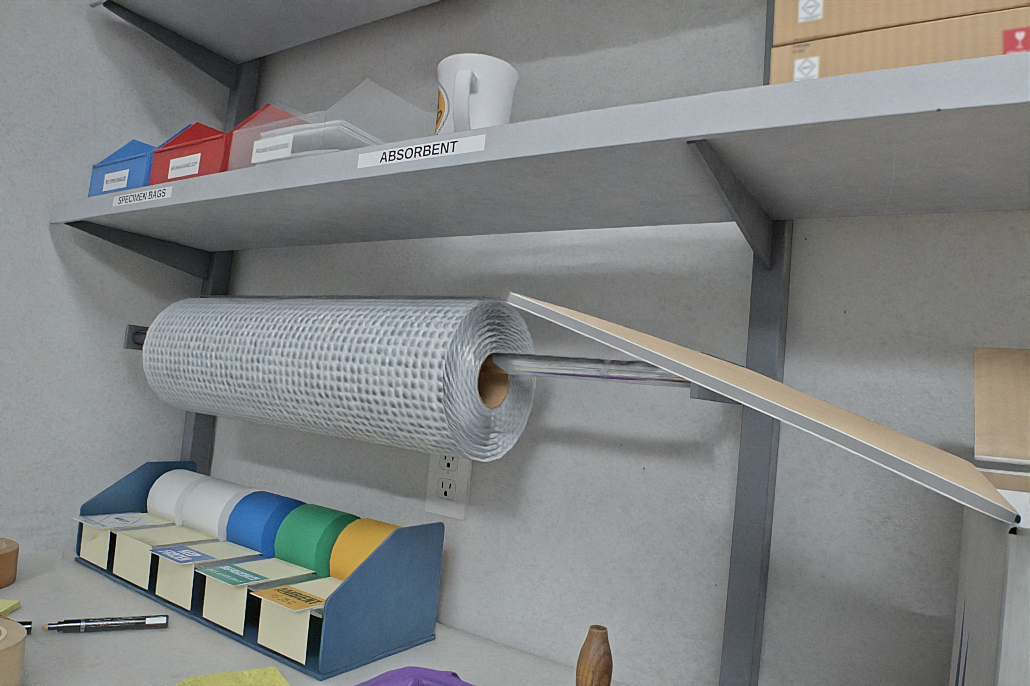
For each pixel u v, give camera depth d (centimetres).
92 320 111.9
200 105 126.4
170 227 103.8
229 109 125.8
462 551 92.8
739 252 77.1
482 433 70.6
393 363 68.1
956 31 41.7
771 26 72.4
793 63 47.3
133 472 107.4
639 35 87.0
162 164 89.3
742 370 34.8
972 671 18.5
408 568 81.3
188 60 117.4
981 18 40.9
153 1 104.9
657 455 79.6
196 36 115.8
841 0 45.8
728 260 77.7
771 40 72.3
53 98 104.7
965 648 23.8
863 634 65.9
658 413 80.1
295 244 108.7
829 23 46.1
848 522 67.9
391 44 111.7
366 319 73.1
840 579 67.7
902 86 40.6
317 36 112.9
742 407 75.0
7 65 98.8
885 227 69.1
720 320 77.4
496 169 62.8
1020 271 62.2
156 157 90.4
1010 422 40.0
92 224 105.3
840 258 71.2
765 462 68.0
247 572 81.6
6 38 98.3
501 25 99.6
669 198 66.3
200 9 106.6
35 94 102.4
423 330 67.9
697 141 49.3
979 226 64.5
